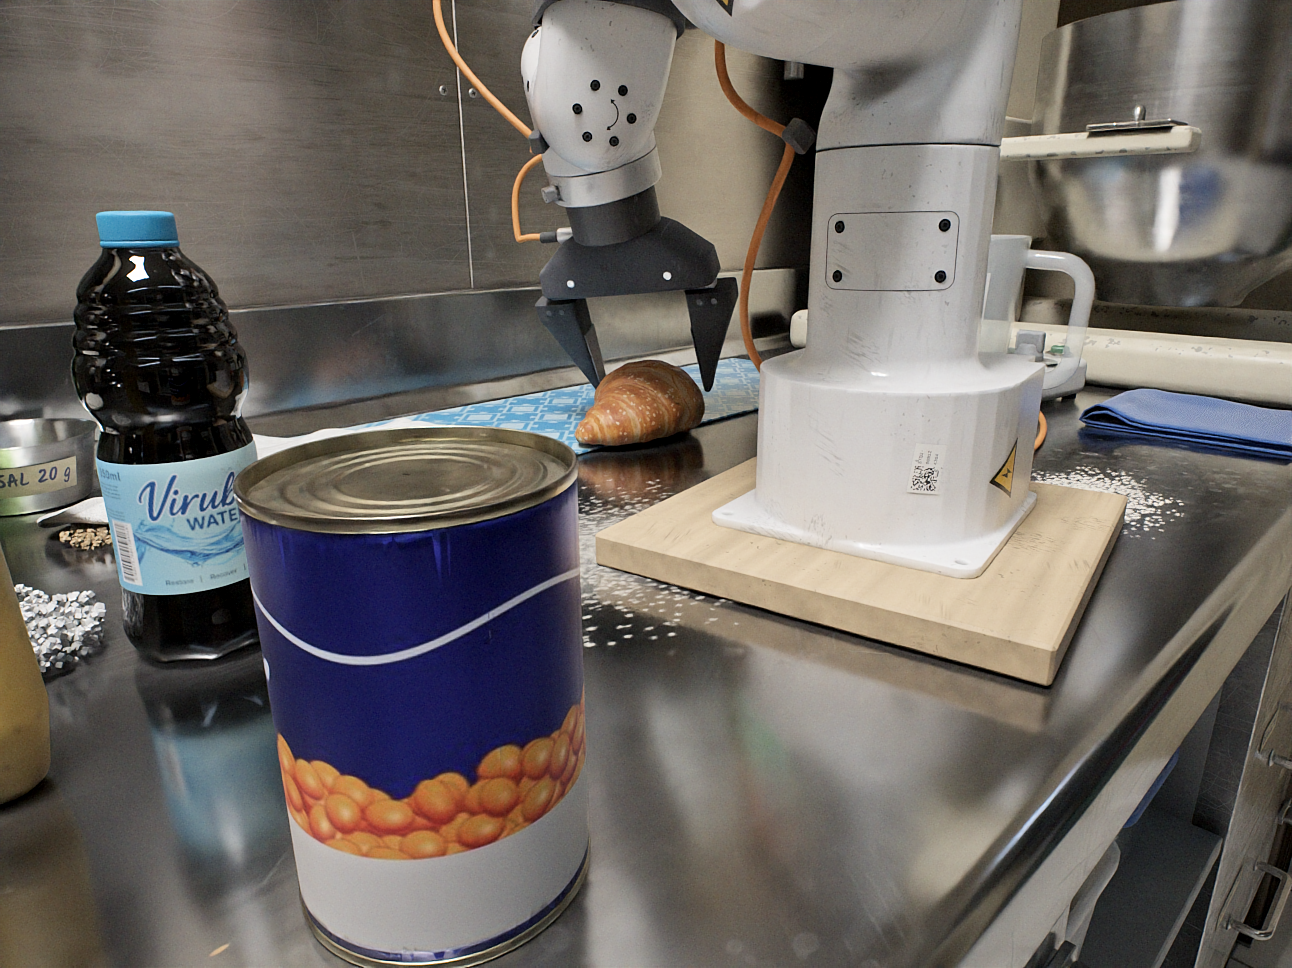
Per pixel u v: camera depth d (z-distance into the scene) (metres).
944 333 0.371
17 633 0.243
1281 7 0.722
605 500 0.516
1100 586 0.391
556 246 0.866
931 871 0.222
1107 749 0.277
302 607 0.168
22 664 0.244
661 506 0.449
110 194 0.590
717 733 0.282
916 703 0.299
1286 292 1.244
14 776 0.246
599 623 0.359
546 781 0.195
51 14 0.547
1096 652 0.332
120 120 0.585
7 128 0.544
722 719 0.290
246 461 0.324
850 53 0.330
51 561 0.429
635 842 0.233
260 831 0.239
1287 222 0.797
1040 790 0.253
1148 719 0.300
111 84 0.577
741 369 0.935
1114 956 0.659
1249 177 0.770
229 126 0.633
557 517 0.183
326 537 0.161
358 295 0.730
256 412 0.670
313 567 0.164
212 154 0.629
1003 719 0.289
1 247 0.554
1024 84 1.031
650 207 0.582
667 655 0.333
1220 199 0.787
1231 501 0.505
